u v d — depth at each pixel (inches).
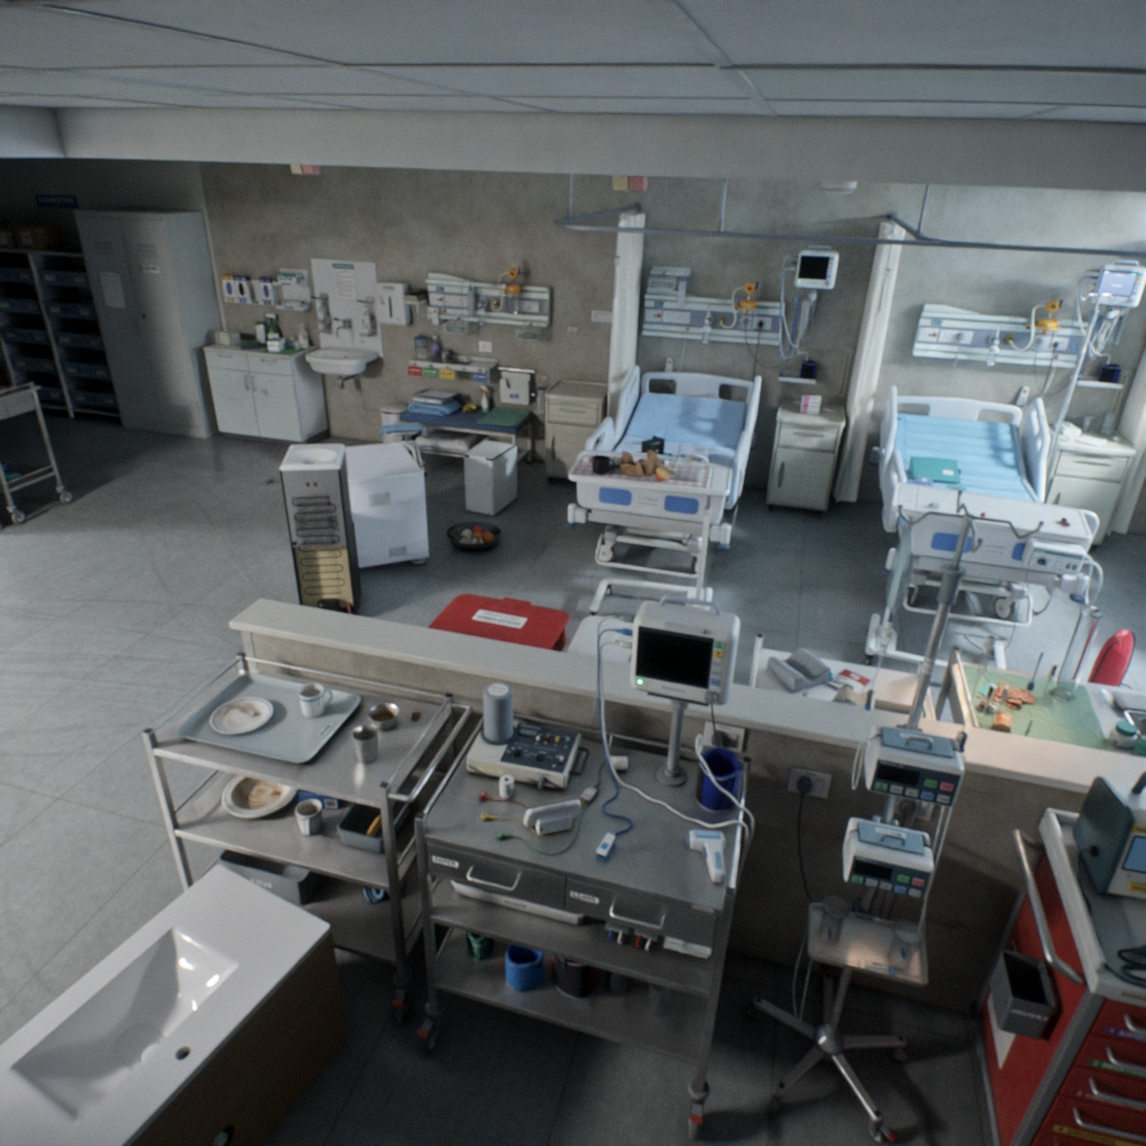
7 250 294.57
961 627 192.08
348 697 103.25
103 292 288.87
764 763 96.09
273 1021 84.96
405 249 271.09
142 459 282.15
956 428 230.36
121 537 225.00
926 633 189.15
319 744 95.30
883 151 83.05
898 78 46.84
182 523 234.52
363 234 273.00
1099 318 219.13
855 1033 101.13
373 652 104.53
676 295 250.51
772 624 191.01
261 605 113.53
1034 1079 77.65
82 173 292.87
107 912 114.44
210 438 304.89
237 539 225.77
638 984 94.52
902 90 53.74
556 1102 92.84
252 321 299.28
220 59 47.90
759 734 94.53
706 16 29.82
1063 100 56.22
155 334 290.30
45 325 326.05
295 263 284.51
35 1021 79.51
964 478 213.34
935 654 71.15
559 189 249.19
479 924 88.18
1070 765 87.11
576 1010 91.46
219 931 89.36
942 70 41.21
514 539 230.55
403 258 272.62
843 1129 90.95
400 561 216.03
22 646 174.74
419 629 108.75
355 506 199.21
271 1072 86.75
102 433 306.71
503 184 253.24
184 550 218.68
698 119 86.50
